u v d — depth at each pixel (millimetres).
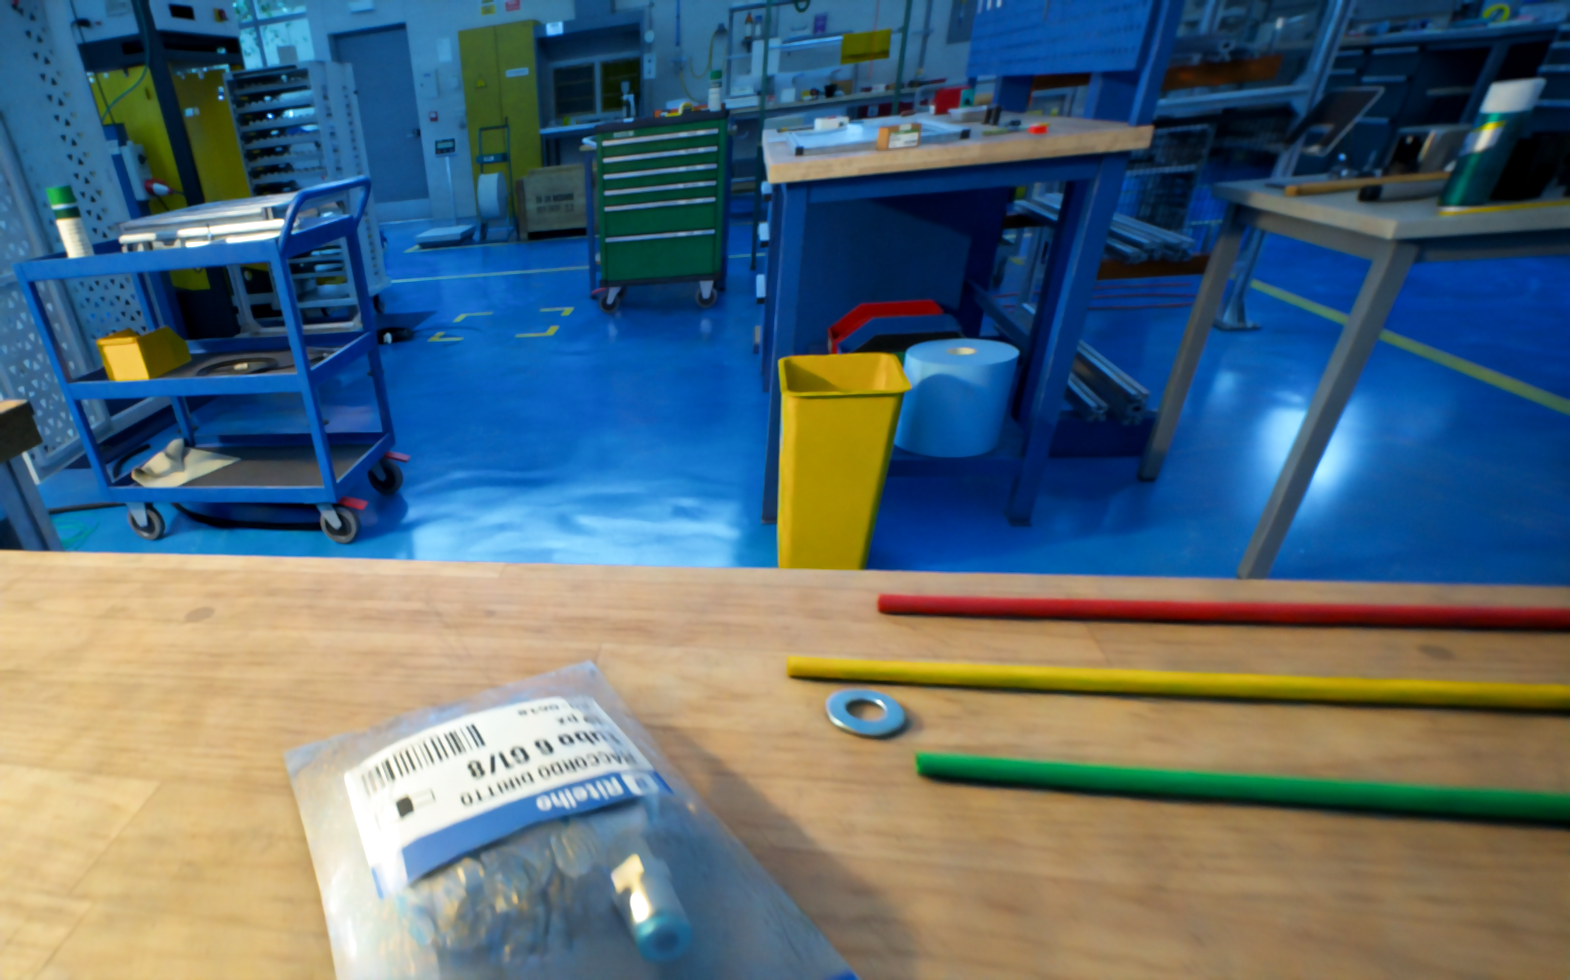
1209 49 1959
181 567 357
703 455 2826
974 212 2840
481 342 4616
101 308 4022
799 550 2018
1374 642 232
